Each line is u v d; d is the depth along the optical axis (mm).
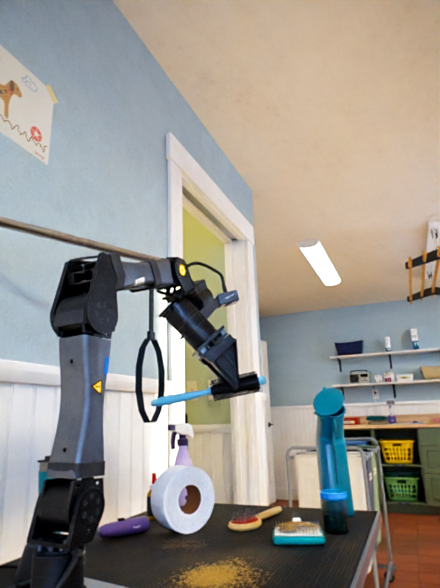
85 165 1270
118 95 1485
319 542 838
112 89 1455
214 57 1784
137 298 1433
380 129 2268
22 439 945
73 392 626
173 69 1839
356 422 5327
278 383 6105
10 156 1015
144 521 978
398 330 5640
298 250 3892
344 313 5957
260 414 2374
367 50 1773
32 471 959
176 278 859
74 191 1210
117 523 947
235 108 2082
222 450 2442
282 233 3520
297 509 1173
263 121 2179
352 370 5755
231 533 950
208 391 895
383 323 5731
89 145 1300
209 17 1606
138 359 970
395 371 5548
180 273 865
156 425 1441
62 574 539
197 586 655
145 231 1535
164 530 994
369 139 2348
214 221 2339
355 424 5328
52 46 1202
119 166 1435
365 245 3824
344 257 4100
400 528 4117
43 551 570
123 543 898
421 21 1649
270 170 2614
